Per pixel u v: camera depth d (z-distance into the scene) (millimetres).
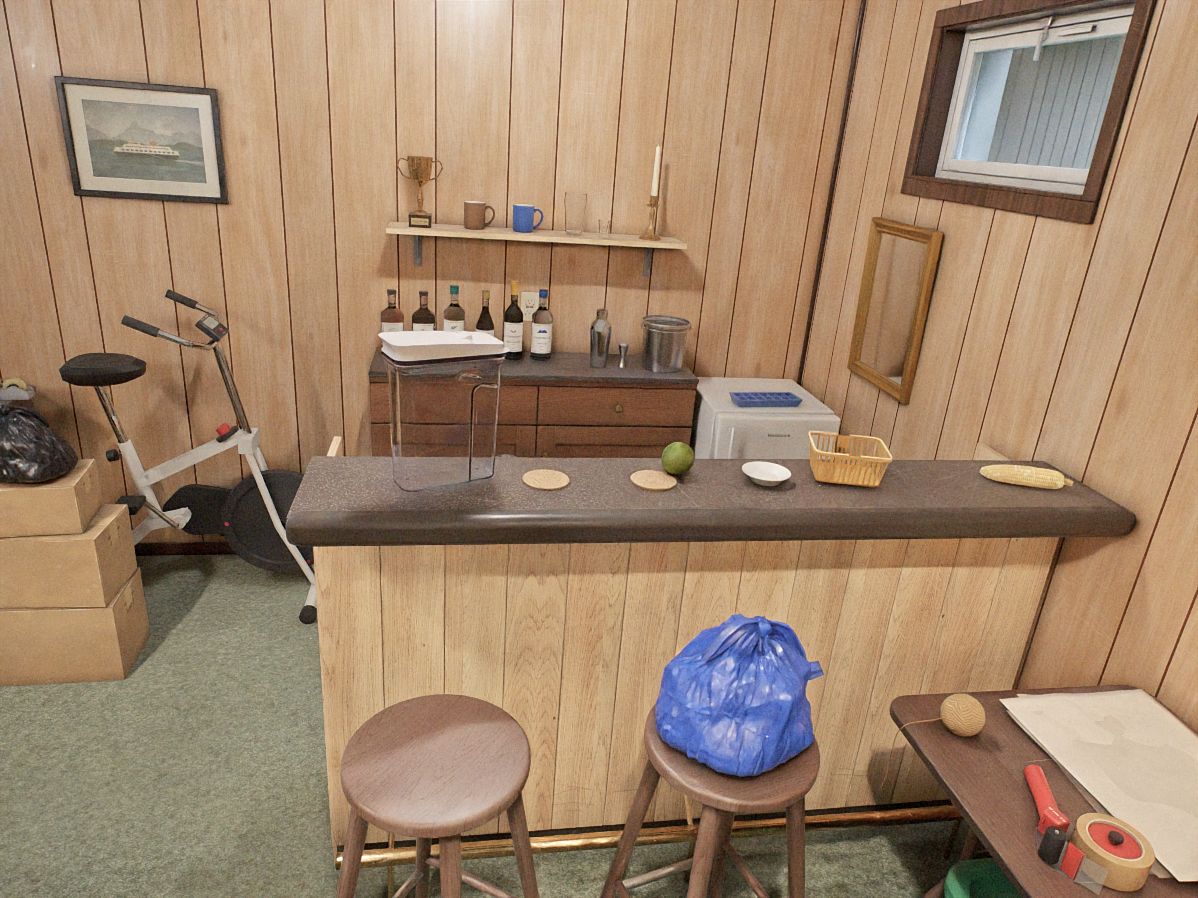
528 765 1416
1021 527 1744
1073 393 1995
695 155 3136
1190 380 1678
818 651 2019
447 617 1810
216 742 2418
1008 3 2222
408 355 1500
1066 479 1885
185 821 2145
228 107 2820
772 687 1388
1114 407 1871
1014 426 2203
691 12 2946
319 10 2757
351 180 2971
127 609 2661
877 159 2928
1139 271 1805
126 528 2664
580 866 2105
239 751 2391
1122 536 1846
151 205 2895
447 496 1627
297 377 3206
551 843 1940
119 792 2218
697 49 2995
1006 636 2102
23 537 2429
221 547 3408
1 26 2631
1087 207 1939
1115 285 1871
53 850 2034
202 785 2262
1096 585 1919
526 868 1581
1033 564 2027
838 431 3075
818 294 3394
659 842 1986
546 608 1844
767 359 3503
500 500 1627
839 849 2217
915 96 2689
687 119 3082
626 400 3102
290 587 3227
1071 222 2005
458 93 2921
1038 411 2114
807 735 1441
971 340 2389
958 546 1970
